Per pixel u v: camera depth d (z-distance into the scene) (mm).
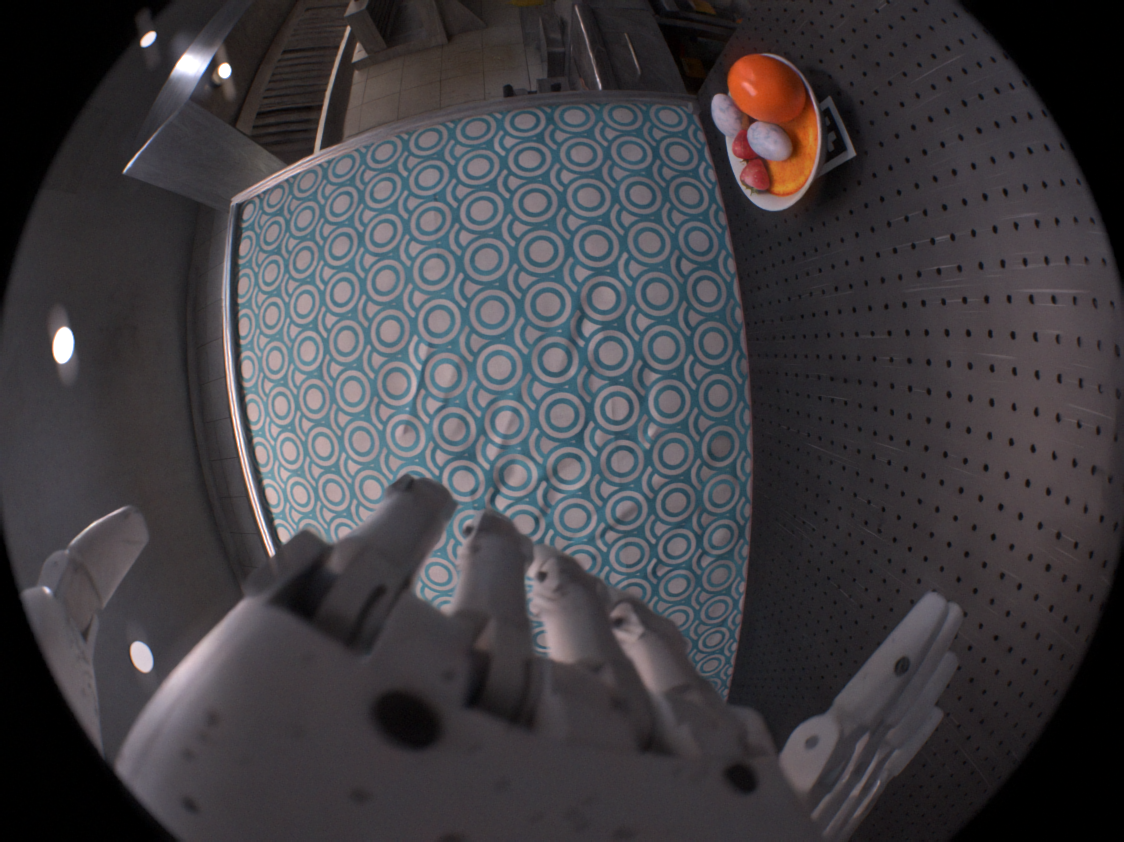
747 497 612
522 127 507
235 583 1422
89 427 558
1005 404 128
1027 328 93
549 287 552
